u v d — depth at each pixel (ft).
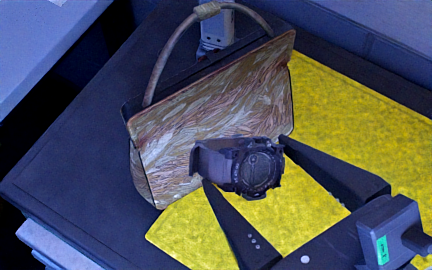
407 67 3.322
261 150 1.697
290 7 3.501
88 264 3.009
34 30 3.835
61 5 3.916
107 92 3.286
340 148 3.068
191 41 3.428
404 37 3.165
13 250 5.514
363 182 1.578
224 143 1.870
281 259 1.434
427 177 2.981
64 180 3.048
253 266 1.447
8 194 3.038
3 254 5.499
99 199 2.994
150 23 3.514
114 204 2.980
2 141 6.046
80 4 3.922
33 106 6.227
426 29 3.037
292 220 2.896
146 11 4.451
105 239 2.897
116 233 2.909
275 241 2.850
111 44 4.636
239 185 1.689
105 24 4.444
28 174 3.070
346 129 3.118
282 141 1.783
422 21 3.013
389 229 1.190
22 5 3.933
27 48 3.770
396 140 3.081
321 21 3.440
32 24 3.858
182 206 2.946
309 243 1.443
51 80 6.370
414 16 3.018
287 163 3.039
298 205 2.930
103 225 2.930
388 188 1.568
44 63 3.767
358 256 1.394
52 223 2.958
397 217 1.190
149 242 2.883
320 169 1.665
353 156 3.045
